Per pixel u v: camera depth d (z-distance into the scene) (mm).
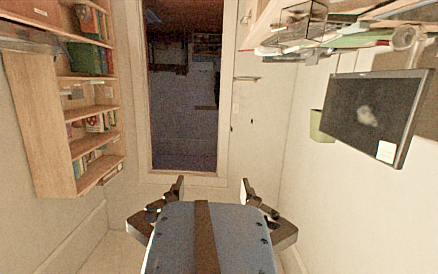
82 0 1625
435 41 781
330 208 1386
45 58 1303
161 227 164
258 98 2142
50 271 1801
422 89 584
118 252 2377
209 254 128
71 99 1695
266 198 2469
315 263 1568
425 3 446
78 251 2144
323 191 1475
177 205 193
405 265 861
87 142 1910
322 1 460
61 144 1461
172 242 148
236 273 125
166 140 5208
